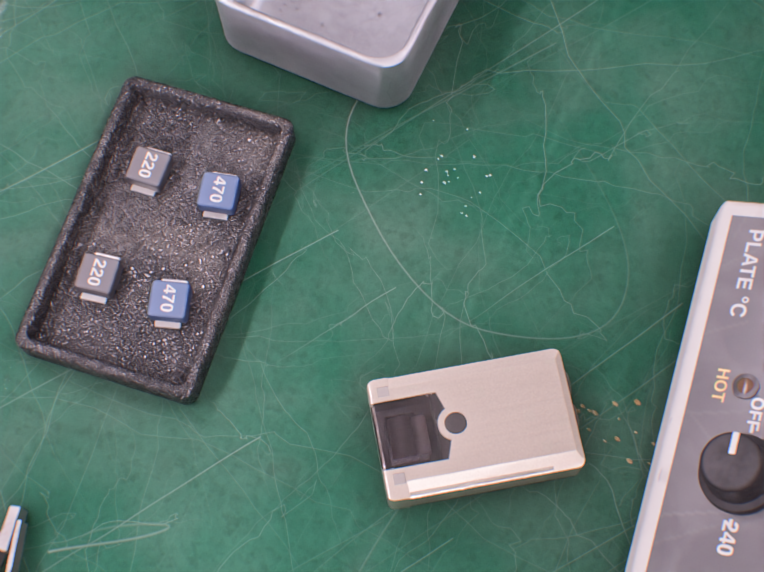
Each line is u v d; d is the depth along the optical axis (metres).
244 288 0.437
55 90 0.462
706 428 0.389
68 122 0.458
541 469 0.400
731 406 0.388
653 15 0.465
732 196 0.443
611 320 0.430
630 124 0.452
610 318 0.431
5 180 0.451
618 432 0.419
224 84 0.461
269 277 0.438
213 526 0.413
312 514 0.413
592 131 0.452
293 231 0.443
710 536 0.375
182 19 0.469
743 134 0.450
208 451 0.420
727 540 0.373
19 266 0.441
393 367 0.427
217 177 0.438
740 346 0.395
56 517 0.415
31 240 0.444
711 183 0.445
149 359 0.426
